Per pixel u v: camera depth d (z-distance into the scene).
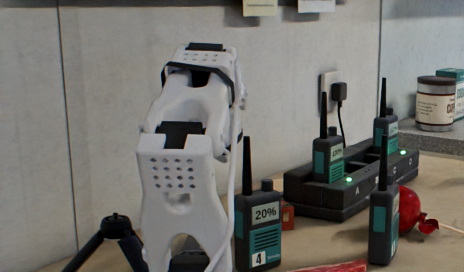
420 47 2.029
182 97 0.570
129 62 0.996
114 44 0.965
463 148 1.756
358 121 1.726
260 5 1.226
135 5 0.991
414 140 1.799
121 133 1.001
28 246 0.882
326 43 1.520
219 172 1.230
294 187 1.137
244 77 1.258
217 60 0.609
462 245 1.059
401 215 1.052
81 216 0.952
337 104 1.553
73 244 0.949
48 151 0.889
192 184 0.520
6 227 0.849
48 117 0.882
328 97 1.530
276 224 0.920
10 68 0.823
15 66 0.829
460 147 1.758
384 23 1.772
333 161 1.146
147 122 0.531
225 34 1.189
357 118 1.719
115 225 0.794
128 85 1.000
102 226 0.796
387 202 0.937
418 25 1.990
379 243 0.953
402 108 1.967
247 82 1.269
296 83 1.428
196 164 0.504
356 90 1.691
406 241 1.063
